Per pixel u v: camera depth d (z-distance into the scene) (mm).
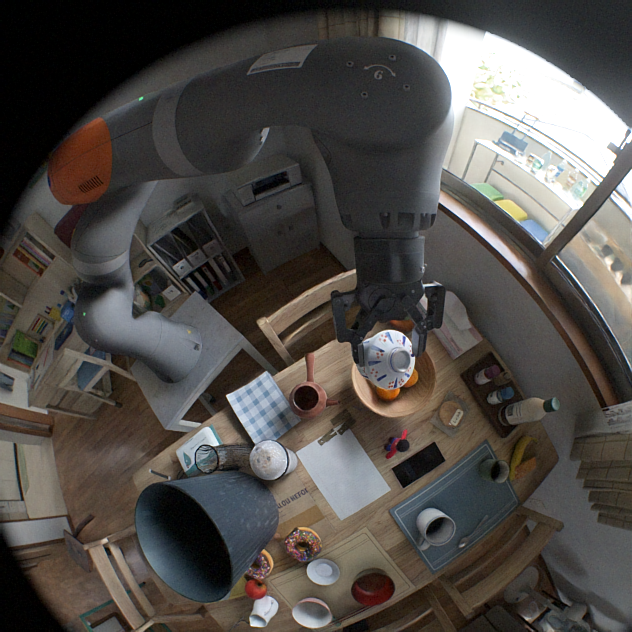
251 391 662
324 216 1337
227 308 1581
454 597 479
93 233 180
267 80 57
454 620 968
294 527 562
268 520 454
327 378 680
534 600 942
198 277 1372
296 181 1061
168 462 605
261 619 426
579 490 597
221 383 1426
